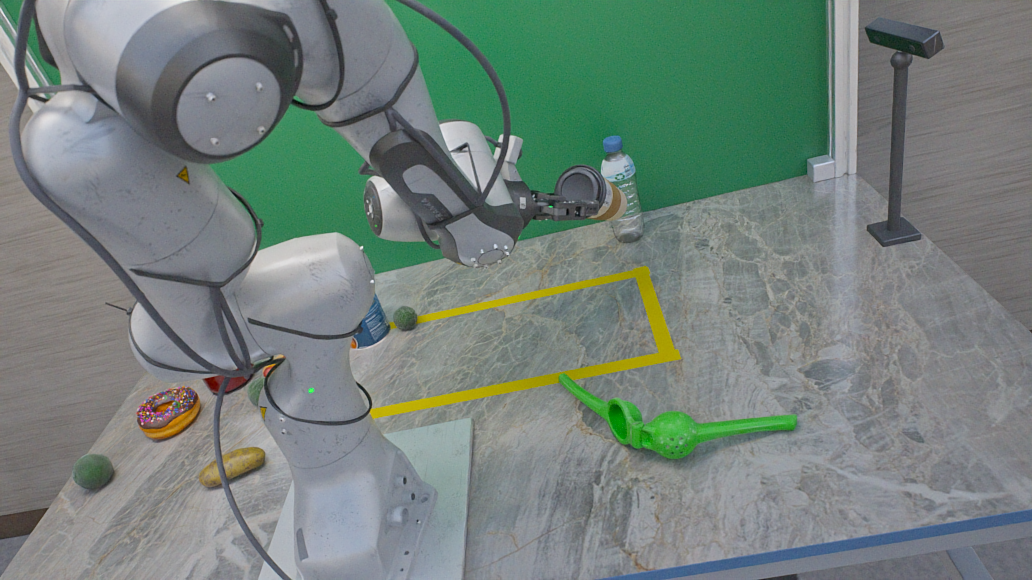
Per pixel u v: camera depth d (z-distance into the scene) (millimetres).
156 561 918
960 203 1460
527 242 1399
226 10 398
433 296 1316
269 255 679
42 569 962
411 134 578
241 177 1334
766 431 834
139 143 457
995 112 1349
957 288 956
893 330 921
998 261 1537
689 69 1221
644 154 1310
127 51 380
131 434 1189
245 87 402
